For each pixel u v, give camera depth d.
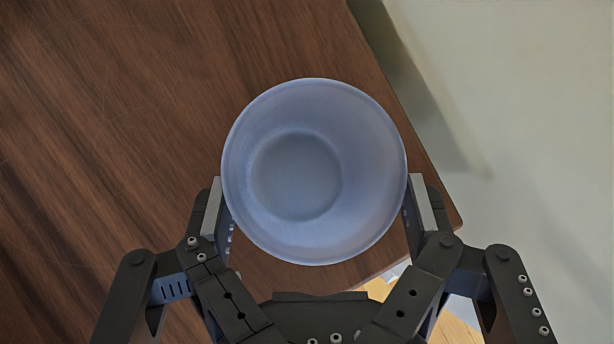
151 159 0.293
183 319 0.293
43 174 0.286
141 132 0.292
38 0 0.287
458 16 0.262
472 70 0.278
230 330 0.135
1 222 0.283
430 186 0.199
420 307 0.140
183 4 0.296
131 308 0.147
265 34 0.301
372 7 0.366
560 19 0.193
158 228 0.293
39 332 0.284
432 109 0.360
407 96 0.394
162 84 0.294
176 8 0.296
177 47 0.295
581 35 0.187
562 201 0.260
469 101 0.300
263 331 0.132
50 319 0.285
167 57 0.295
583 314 0.301
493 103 0.275
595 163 0.218
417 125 0.406
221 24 0.298
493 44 0.246
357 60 0.307
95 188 0.289
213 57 0.298
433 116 0.365
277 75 0.301
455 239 0.168
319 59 0.304
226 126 0.298
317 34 0.304
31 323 0.284
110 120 0.291
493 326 0.154
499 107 0.271
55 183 0.287
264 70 0.301
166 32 0.295
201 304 0.158
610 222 0.229
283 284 0.300
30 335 0.284
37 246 0.285
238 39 0.299
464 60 0.281
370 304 0.148
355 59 0.307
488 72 0.263
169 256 0.171
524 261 0.344
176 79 0.295
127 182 0.291
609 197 0.221
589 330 0.304
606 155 0.209
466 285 0.167
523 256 0.342
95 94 0.290
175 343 0.293
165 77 0.294
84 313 0.287
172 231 0.293
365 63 0.307
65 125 0.288
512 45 0.231
